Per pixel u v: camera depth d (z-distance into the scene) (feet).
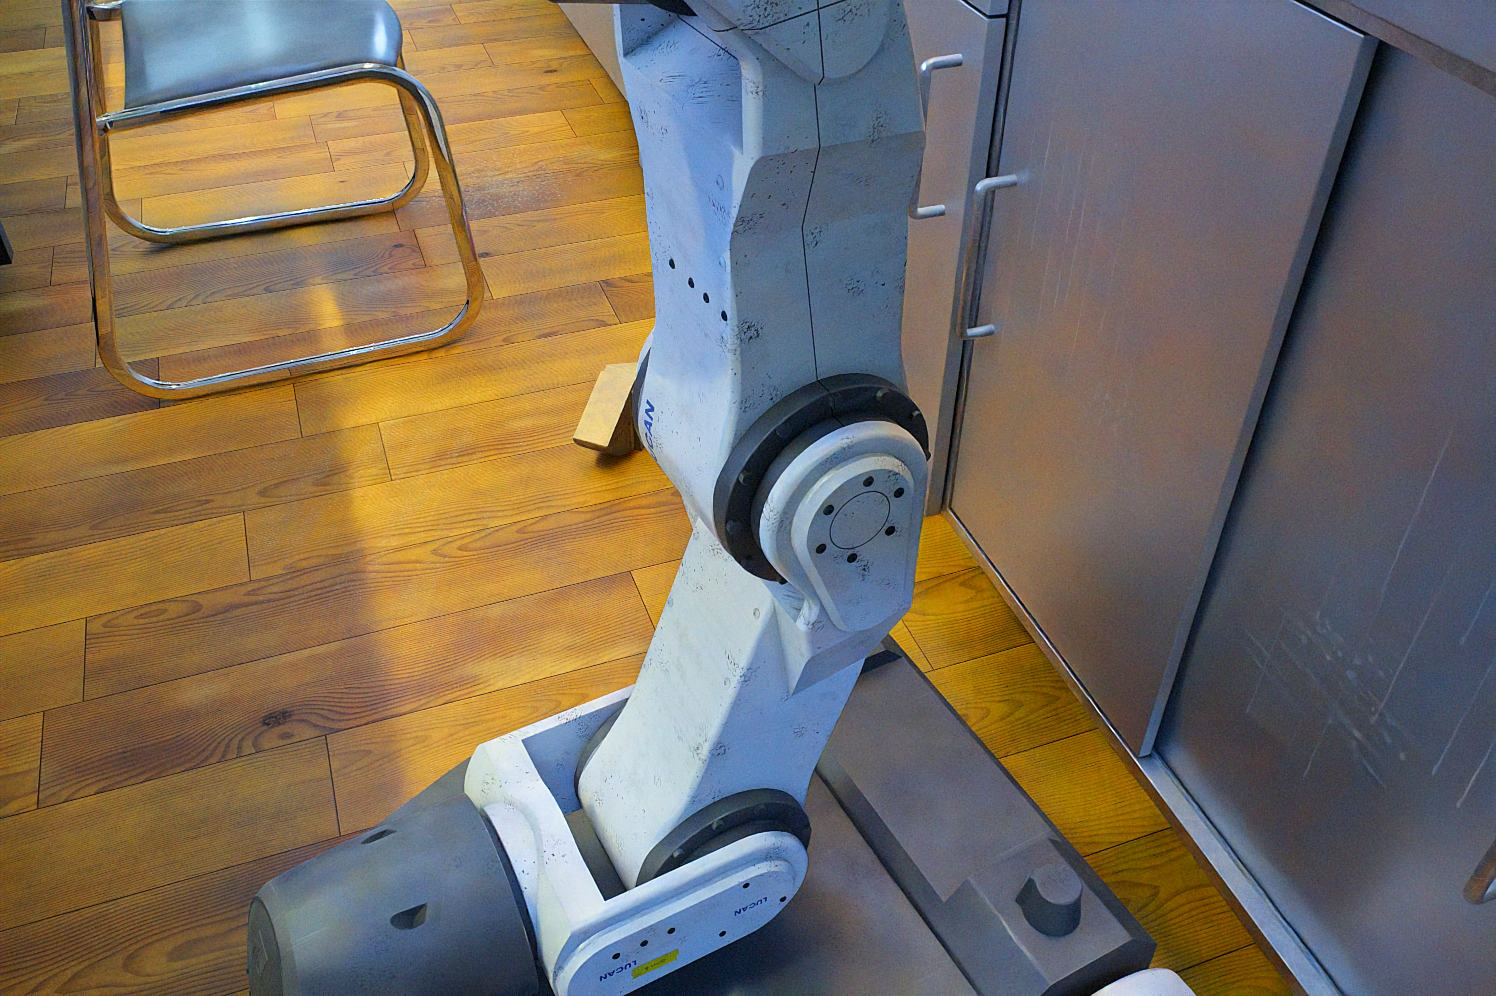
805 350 2.343
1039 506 4.142
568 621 5.091
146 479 5.729
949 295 4.254
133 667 4.872
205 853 4.249
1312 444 2.984
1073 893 3.240
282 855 4.247
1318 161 2.683
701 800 3.003
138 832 4.308
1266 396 3.099
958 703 4.793
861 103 1.983
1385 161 2.604
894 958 3.383
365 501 5.635
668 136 2.202
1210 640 3.532
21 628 5.020
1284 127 2.754
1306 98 2.676
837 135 1.995
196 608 5.117
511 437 6.003
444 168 6.045
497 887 2.871
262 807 4.392
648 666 3.109
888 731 3.877
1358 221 2.706
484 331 6.694
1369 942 3.173
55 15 10.088
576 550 5.410
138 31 6.074
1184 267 3.178
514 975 2.895
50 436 5.959
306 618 5.083
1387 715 2.942
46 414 6.089
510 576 5.283
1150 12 3.091
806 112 1.942
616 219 7.650
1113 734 3.994
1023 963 3.243
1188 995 3.300
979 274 4.173
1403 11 2.309
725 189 2.066
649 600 5.187
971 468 4.552
